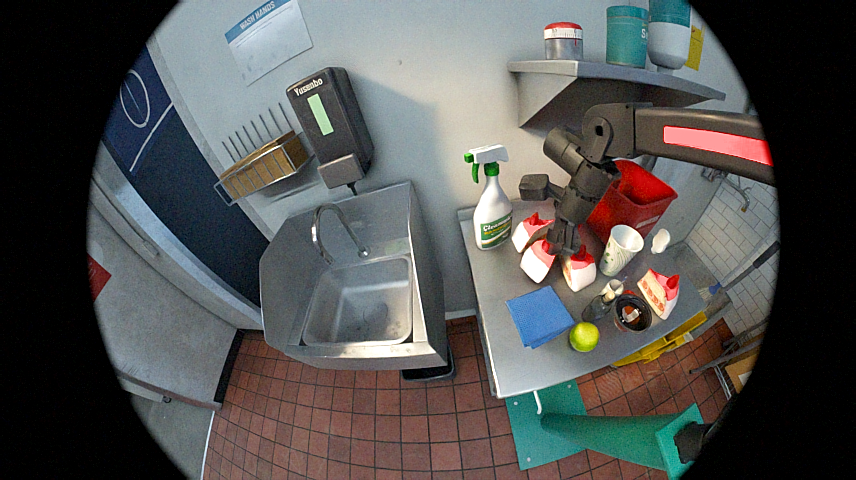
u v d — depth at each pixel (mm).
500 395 285
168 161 684
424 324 345
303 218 569
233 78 277
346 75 323
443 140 466
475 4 253
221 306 1072
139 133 325
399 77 357
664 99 280
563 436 461
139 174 487
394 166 505
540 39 296
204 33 174
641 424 183
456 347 1142
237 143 389
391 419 883
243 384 1070
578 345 277
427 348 392
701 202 646
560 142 248
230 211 1237
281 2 196
